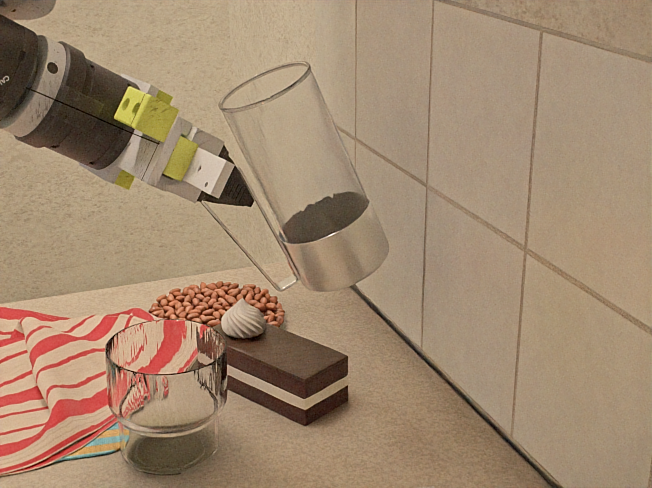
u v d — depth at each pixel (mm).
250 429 773
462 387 822
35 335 847
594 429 651
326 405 790
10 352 848
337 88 990
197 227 1432
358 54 930
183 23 1326
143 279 1429
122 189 1373
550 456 707
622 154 586
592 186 617
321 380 778
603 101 596
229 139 1405
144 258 1419
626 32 581
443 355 847
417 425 778
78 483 708
